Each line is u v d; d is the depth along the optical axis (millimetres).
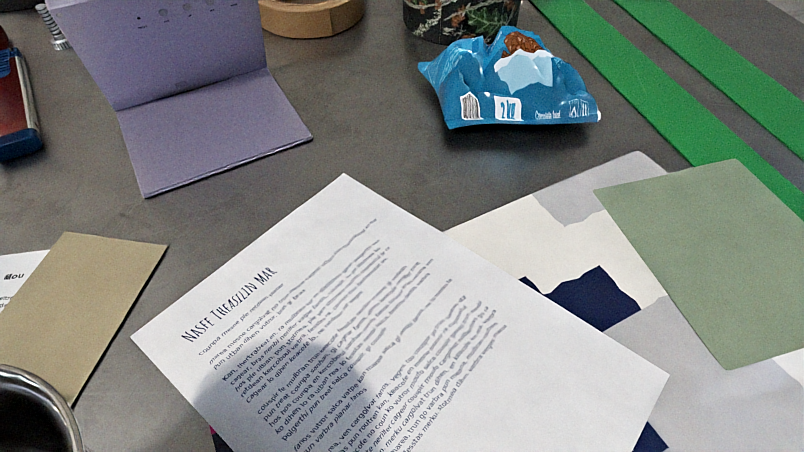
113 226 279
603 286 252
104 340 232
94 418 210
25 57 394
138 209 288
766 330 236
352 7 415
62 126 337
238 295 248
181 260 264
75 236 272
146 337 233
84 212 286
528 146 326
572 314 240
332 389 216
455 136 332
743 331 235
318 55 397
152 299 248
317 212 285
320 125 339
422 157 318
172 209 288
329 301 245
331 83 371
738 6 453
